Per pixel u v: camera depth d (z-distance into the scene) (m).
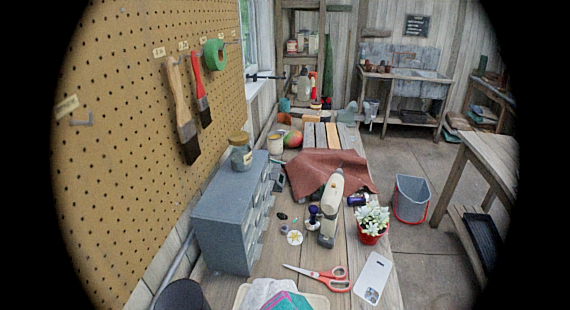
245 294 0.569
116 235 0.324
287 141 1.162
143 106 0.376
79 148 0.255
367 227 0.660
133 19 0.329
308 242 0.708
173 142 0.474
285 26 1.992
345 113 1.409
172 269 0.495
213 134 0.665
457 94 3.153
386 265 0.624
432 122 2.909
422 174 2.408
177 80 0.426
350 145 1.076
